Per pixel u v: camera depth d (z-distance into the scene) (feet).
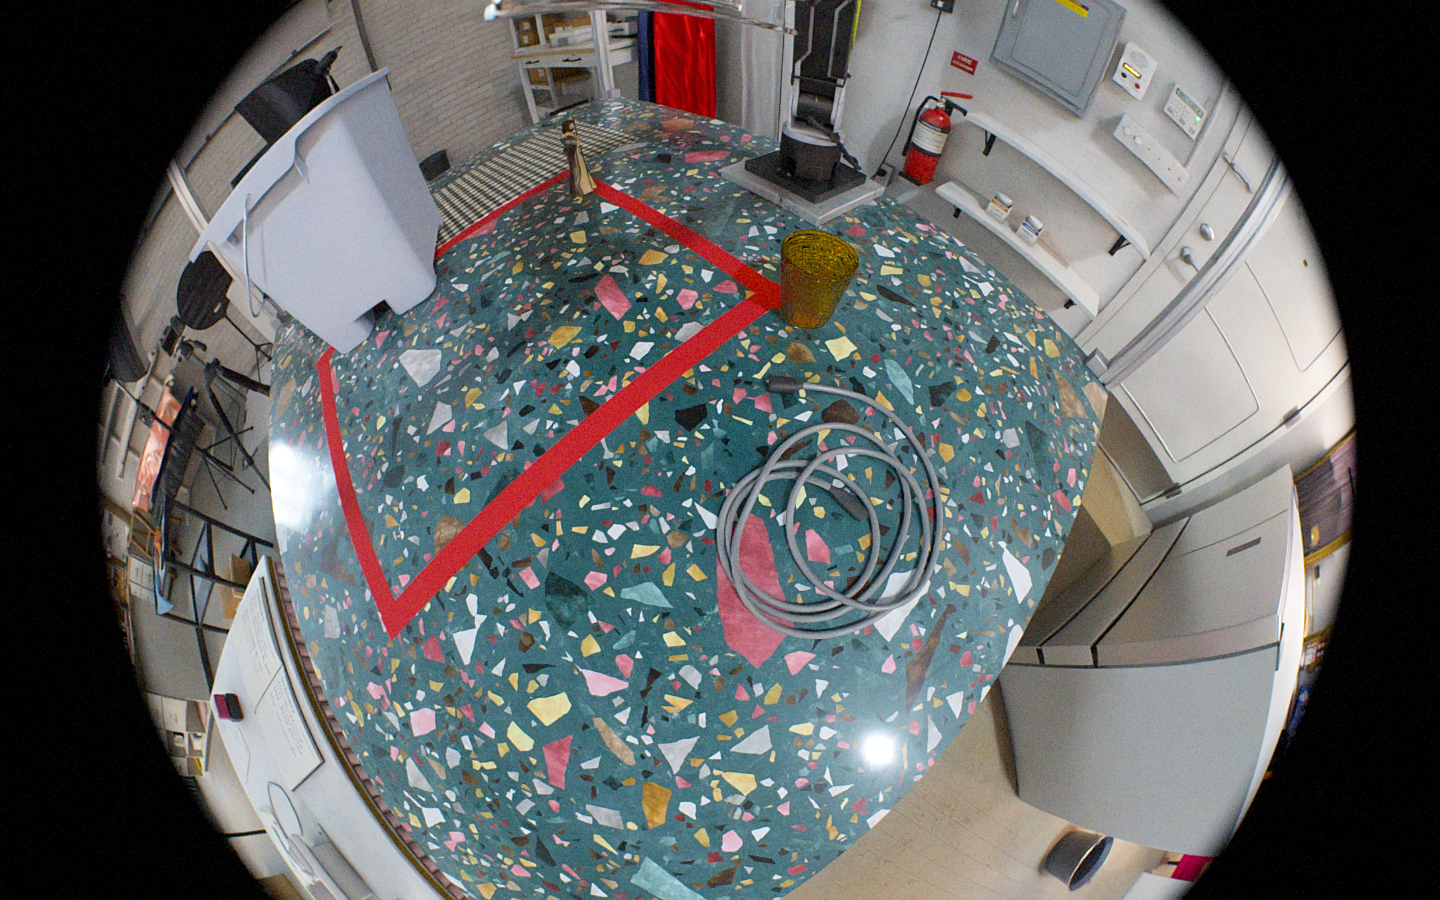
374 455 1.067
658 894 0.604
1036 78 1.627
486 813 0.663
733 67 4.380
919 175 3.705
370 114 0.628
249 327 4.132
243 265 0.483
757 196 1.607
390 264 1.078
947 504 1.060
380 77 0.589
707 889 0.620
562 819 0.692
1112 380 1.229
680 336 1.255
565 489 1.050
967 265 1.504
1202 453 2.501
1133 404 3.403
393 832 0.740
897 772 0.768
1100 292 3.047
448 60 4.088
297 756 0.679
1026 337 1.351
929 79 2.769
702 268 1.386
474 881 0.526
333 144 0.489
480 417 1.131
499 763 0.740
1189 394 2.438
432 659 0.836
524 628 0.900
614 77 6.000
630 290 1.337
